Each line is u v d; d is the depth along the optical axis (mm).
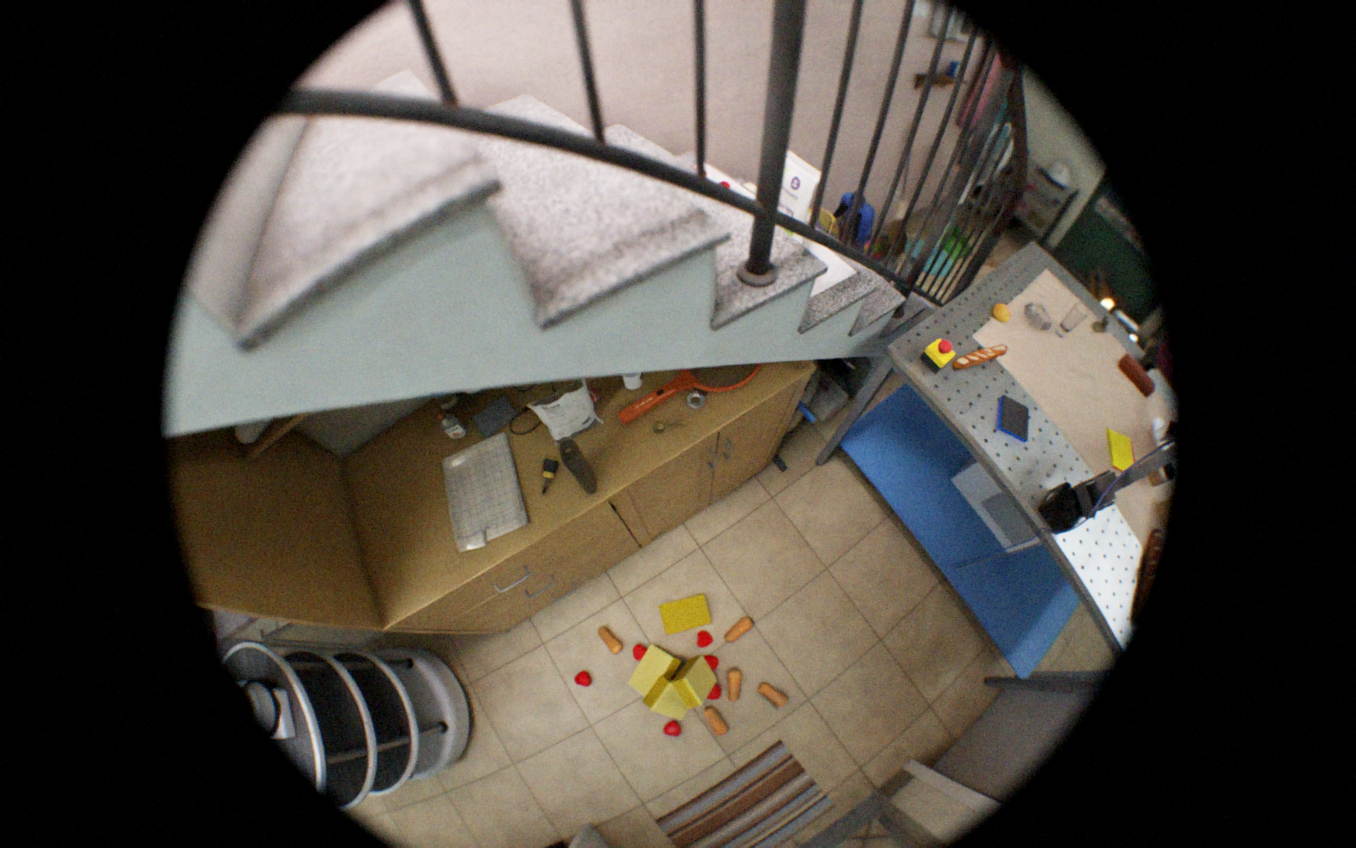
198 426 252
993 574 1343
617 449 1040
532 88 863
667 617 1532
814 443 1910
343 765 767
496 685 1473
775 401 1159
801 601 1586
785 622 1552
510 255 368
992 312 1128
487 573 929
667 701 1311
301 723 648
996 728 1080
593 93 313
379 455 1069
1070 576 771
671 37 914
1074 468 863
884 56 1280
